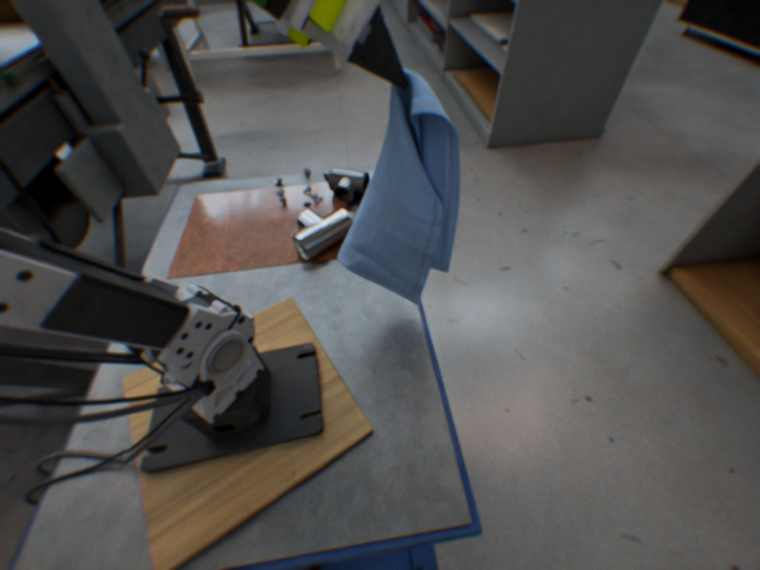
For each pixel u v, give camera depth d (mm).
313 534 366
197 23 3124
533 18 1611
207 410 345
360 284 593
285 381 458
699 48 3196
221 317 308
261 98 2664
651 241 1536
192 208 743
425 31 3393
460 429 1029
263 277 608
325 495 390
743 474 936
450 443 423
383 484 395
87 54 912
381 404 456
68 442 437
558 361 1166
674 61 2990
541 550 840
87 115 1036
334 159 2052
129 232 1655
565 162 1975
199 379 327
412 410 450
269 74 2999
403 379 478
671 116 2318
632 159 1980
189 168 2021
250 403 377
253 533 368
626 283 1382
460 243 1555
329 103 2576
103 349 1235
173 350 279
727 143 2073
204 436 415
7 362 706
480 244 1547
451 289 1381
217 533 360
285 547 360
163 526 365
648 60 3020
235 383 364
